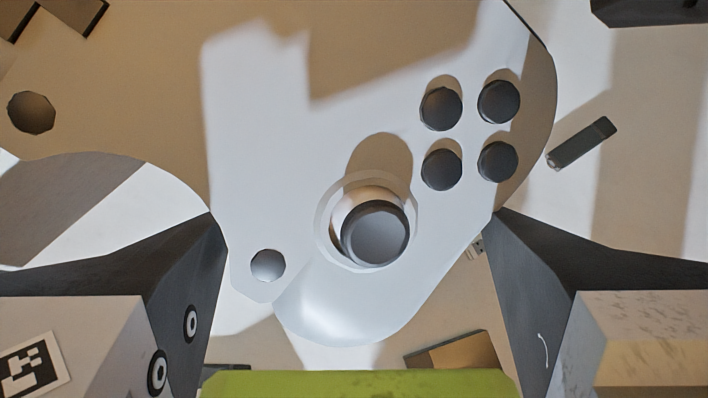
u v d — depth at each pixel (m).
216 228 0.124
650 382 0.074
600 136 0.431
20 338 0.073
